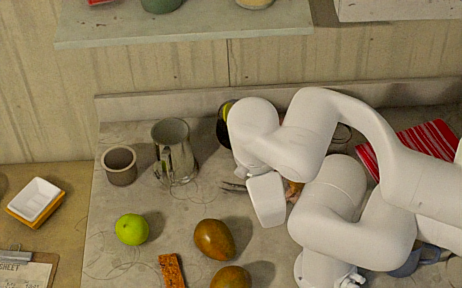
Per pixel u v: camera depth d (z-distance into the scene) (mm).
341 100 1000
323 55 1578
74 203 1701
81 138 1743
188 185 1536
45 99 1639
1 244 1620
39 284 1536
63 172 1772
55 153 1779
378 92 1643
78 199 1710
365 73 1623
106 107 1642
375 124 988
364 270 1368
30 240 1627
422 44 1563
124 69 1583
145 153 1606
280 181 1112
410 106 1681
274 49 1560
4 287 1531
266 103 1006
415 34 1541
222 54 1564
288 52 1568
